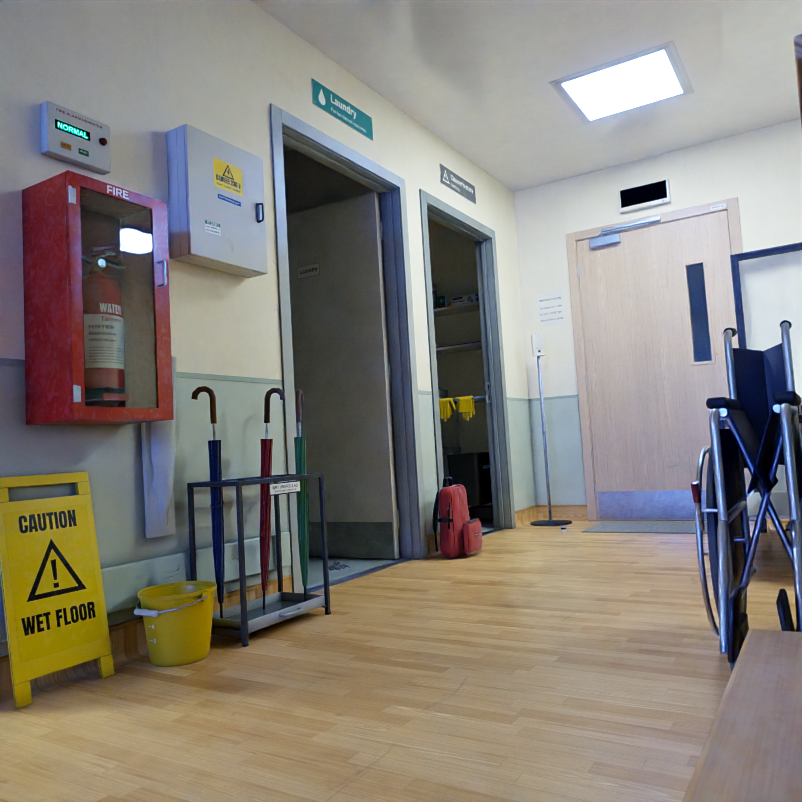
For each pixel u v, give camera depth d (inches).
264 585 102.76
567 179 209.84
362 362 157.64
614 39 137.57
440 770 52.45
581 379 205.08
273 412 114.93
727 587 60.96
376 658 81.40
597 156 194.71
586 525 191.66
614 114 169.10
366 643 87.94
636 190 197.12
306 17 124.89
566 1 124.69
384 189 155.74
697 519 71.69
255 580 107.98
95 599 81.30
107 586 84.91
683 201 192.21
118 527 88.31
